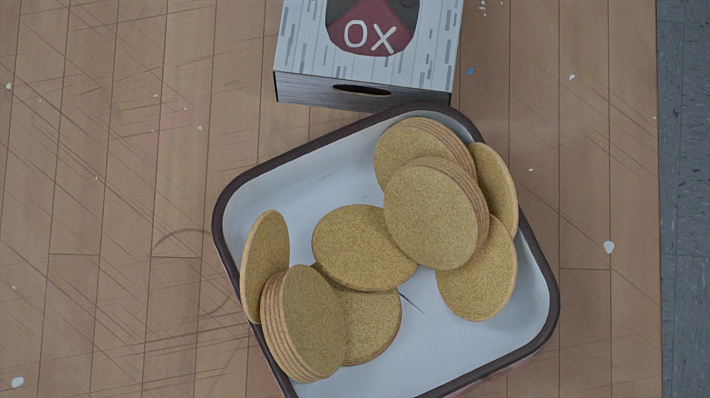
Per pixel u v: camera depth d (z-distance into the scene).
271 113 1.371
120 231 1.345
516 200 1.262
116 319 1.326
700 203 2.310
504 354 1.304
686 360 2.252
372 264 1.300
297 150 1.292
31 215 1.349
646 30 1.389
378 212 1.332
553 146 1.362
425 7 1.326
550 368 1.314
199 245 1.342
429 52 1.316
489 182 1.283
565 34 1.388
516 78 1.378
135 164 1.360
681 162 2.326
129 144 1.365
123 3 1.398
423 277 1.323
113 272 1.337
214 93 1.376
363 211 1.331
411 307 1.317
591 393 1.308
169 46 1.387
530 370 1.313
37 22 1.394
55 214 1.350
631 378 1.311
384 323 1.294
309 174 1.329
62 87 1.378
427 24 1.322
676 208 2.308
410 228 1.294
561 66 1.381
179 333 1.323
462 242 1.271
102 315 1.327
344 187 1.343
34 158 1.362
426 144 1.282
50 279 1.335
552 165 1.358
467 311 1.297
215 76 1.380
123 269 1.337
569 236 1.342
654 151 1.361
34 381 1.314
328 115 1.371
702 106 2.347
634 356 1.316
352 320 1.294
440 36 1.319
